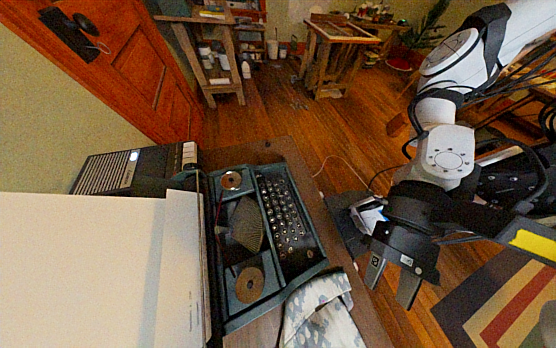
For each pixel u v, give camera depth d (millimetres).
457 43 234
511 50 224
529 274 1026
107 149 438
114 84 524
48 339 100
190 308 153
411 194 216
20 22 306
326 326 237
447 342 779
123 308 134
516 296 938
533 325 862
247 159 438
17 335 93
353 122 1827
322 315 249
